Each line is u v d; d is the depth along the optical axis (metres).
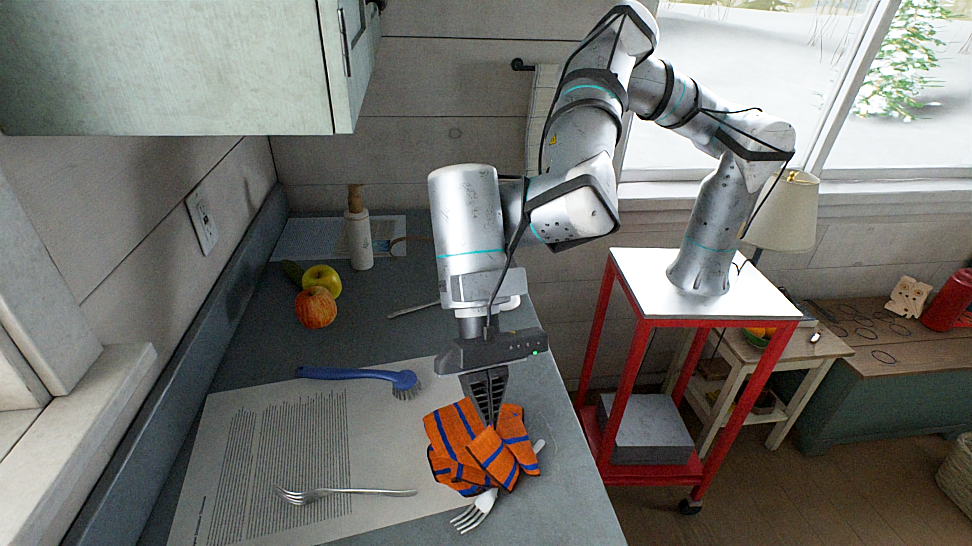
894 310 1.798
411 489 0.619
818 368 1.535
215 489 0.621
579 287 1.679
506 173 1.387
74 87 0.412
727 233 1.035
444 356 0.593
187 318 0.752
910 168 1.673
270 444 0.683
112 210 0.575
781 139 0.908
